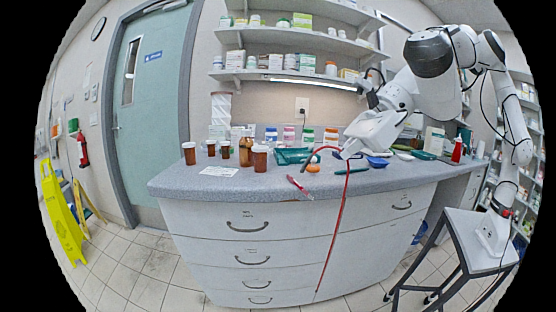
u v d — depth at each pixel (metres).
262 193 0.350
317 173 0.451
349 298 0.693
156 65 0.751
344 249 0.494
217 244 0.403
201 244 0.396
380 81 0.940
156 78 0.782
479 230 0.211
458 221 0.317
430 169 0.509
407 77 0.243
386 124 0.207
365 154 0.705
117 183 0.834
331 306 0.652
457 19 0.565
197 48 0.720
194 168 0.430
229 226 0.370
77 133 0.511
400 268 0.841
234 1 0.578
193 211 0.362
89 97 0.521
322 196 0.378
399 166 0.540
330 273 0.533
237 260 0.410
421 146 0.928
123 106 0.755
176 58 0.777
